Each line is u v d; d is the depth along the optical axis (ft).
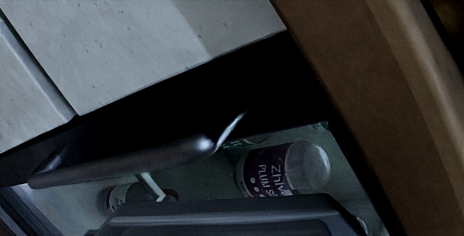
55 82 0.779
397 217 0.476
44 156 1.511
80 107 0.787
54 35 0.688
